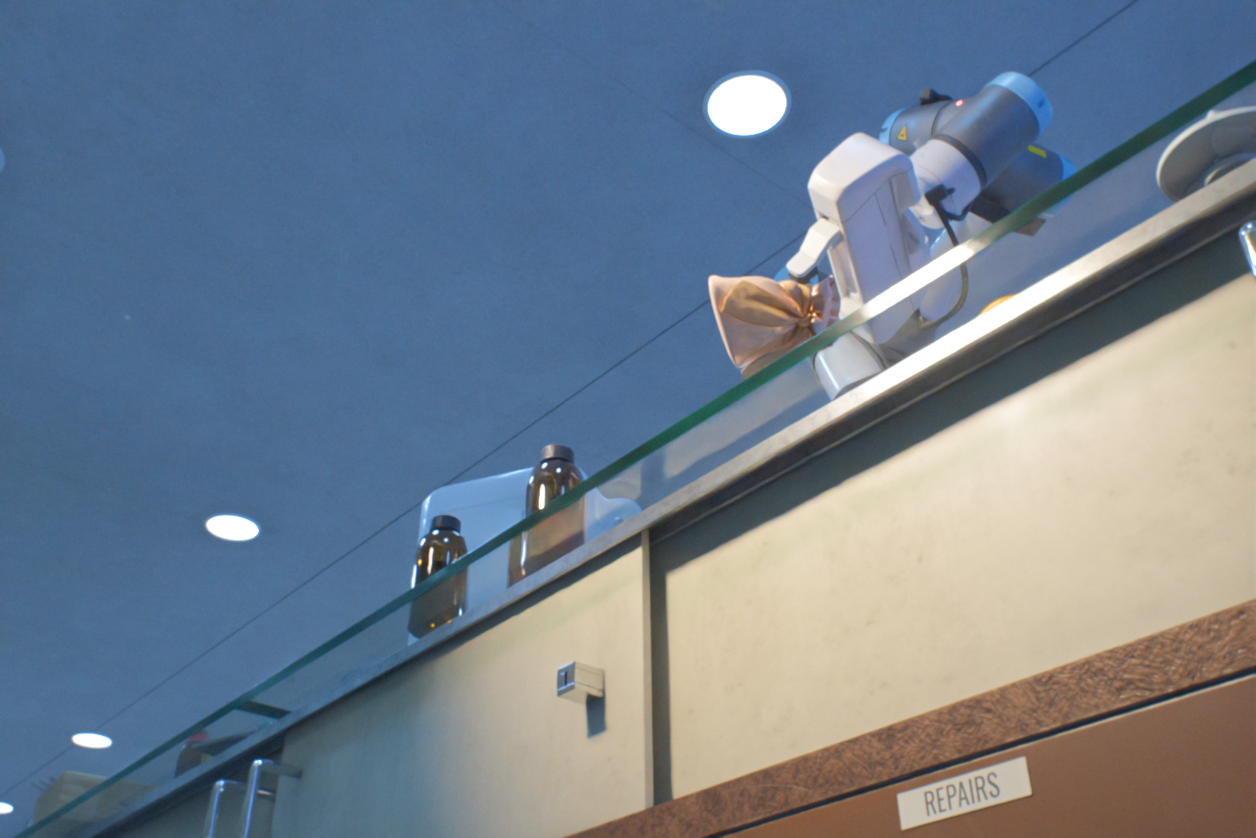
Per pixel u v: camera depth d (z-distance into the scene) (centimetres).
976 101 105.7
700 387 366.2
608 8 255.2
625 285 327.8
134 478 408.9
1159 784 48.9
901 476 69.6
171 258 318.9
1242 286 57.4
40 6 254.8
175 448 393.7
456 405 373.9
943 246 123.1
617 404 373.5
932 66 267.7
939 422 68.8
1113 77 270.2
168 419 380.1
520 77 270.1
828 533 72.4
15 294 330.8
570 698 79.9
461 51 264.3
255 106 276.9
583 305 334.7
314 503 422.5
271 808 115.4
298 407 374.8
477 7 255.0
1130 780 49.8
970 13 256.3
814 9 255.5
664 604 81.7
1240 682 47.9
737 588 76.7
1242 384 55.6
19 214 305.5
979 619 61.9
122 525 435.2
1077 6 254.9
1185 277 60.0
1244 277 57.5
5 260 319.6
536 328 342.9
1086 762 51.6
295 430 385.2
